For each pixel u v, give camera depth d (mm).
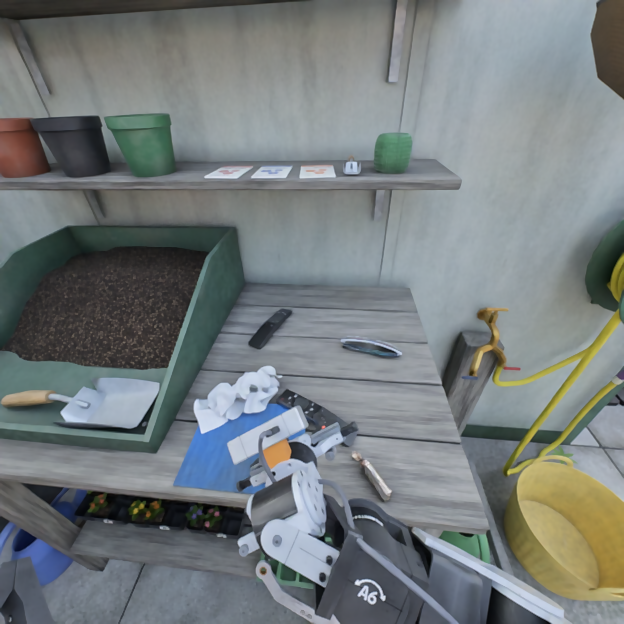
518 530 990
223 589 1002
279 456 323
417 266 926
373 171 640
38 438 540
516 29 597
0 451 538
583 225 802
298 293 937
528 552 962
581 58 611
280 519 254
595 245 830
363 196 819
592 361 1073
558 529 1105
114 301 753
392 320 813
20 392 600
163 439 547
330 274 976
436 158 746
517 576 1007
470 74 645
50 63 714
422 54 631
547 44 605
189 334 629
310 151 767
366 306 870
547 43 604
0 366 704
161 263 839
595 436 1401
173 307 740
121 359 693
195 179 625
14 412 598
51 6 574
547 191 763
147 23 652
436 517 436
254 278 1017
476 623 227
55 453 532
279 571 811
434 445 524
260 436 283
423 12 594
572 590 889
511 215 807
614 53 437
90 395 600
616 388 1133
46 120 595
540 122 681
